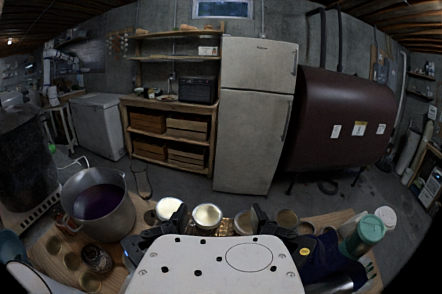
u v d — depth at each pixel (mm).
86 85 2308
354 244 92
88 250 150
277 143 1151
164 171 1730
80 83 2343
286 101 1056
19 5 520
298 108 1130
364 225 105
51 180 260
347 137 923
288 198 1256
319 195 1180
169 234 85
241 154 1245
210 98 1431
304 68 1071
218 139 1253
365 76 1271
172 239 79
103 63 2224
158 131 1673
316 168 1099
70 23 2005
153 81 1964
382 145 802
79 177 313
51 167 285
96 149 1762
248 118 1154
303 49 1460
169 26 1732
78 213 235
